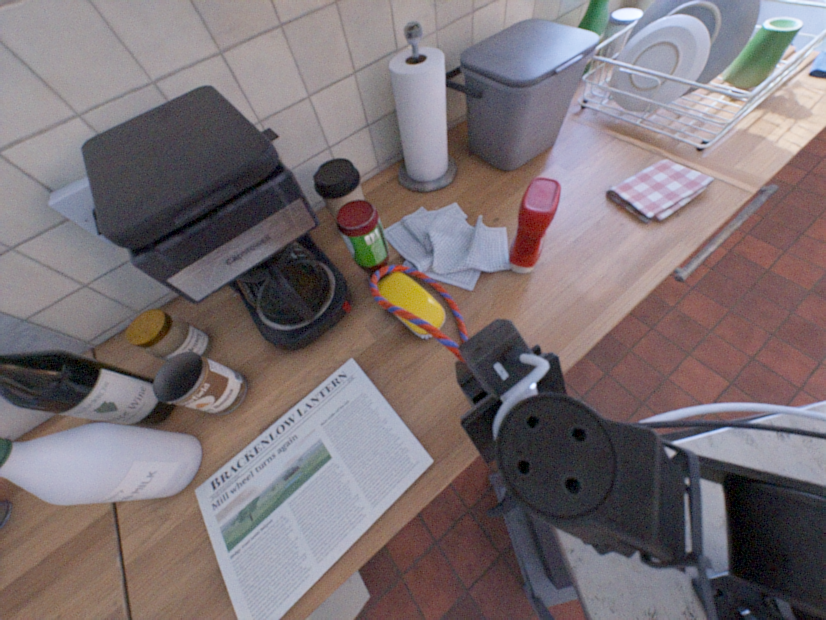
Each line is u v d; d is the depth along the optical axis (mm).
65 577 413
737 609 340
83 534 438
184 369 468
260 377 524
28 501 473
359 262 502
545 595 871
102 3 356
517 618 958
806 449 409
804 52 593
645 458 126
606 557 384
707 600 127
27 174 406
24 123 378
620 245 554
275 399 500
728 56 610
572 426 149
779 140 627
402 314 387
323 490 413
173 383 455
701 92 743
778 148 617
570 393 1270
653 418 208
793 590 128
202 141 329
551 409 159
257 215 330
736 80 696
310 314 460
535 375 173
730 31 595
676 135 650
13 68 348
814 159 1704
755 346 1259
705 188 579
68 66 370
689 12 624
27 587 414
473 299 541
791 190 1622
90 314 566
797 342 1244
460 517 1111
